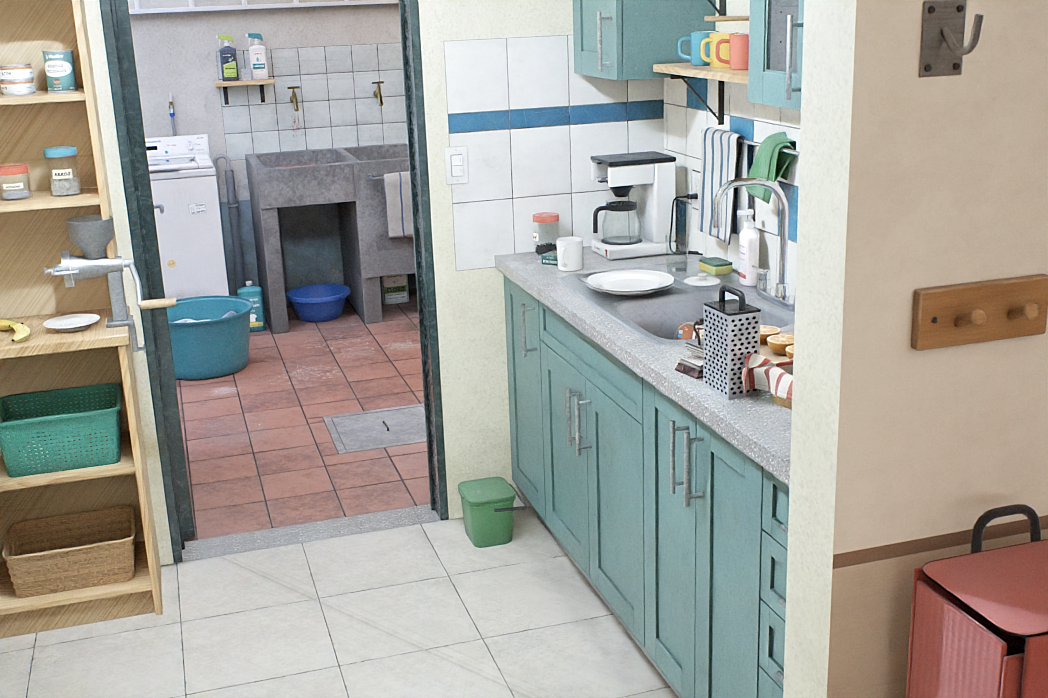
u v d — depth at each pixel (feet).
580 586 11.867
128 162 11.473
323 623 11.350
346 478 14.730
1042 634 4.617
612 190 12.409
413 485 14.446
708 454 8.300
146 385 12.099
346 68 22.531
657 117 12.930
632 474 9.794
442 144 12.328
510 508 12.626
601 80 12.637
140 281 11.800
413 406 17.193
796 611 5.713
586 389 10.662
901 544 5.415
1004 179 5.055
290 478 14.797
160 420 12.225
